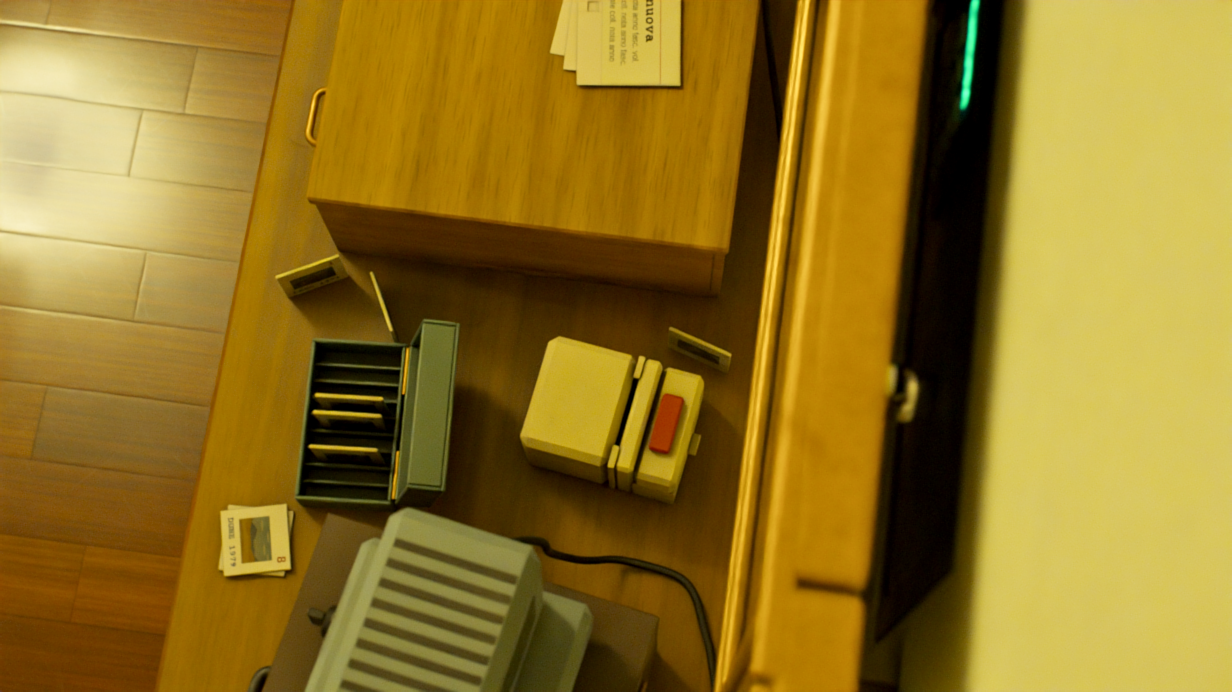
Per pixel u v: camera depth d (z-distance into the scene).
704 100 1.417
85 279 2.321
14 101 2.385
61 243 2.334
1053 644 0.507
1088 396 0.503
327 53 1.572
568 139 1.410
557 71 1.424
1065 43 0.611
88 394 2.283
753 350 1.499
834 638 0.620
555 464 1.444
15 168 2.361
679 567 1.454
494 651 1.069
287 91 1.563
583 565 1.456
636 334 1.504
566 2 1.438
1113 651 0.437
